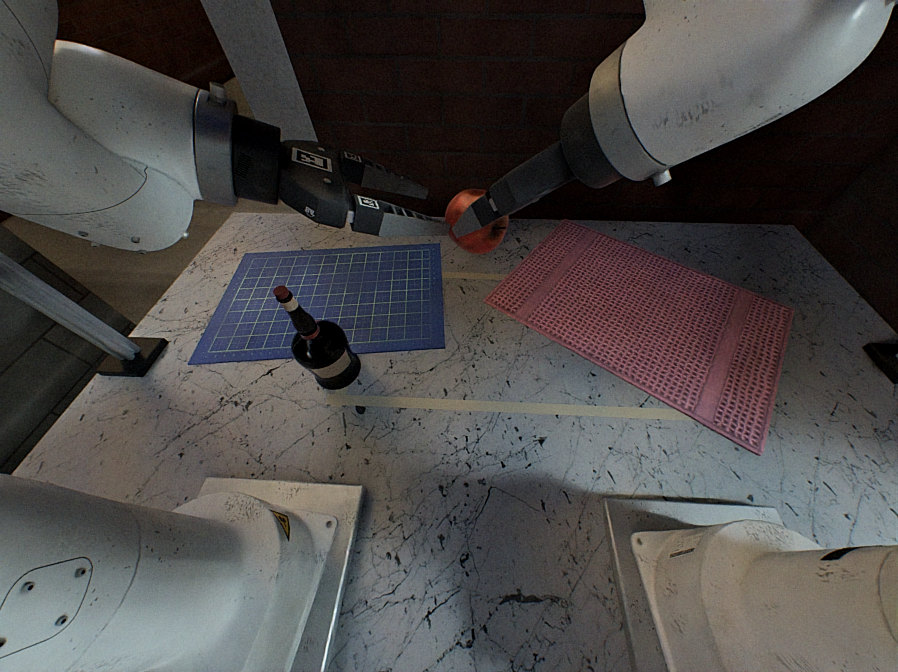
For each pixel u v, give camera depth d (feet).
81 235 0.644
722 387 1.364
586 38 2.183
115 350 1.368
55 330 3.742
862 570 0.519
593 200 3.104
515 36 2.202
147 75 0.673
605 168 0.702
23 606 0.370
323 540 0.993
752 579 0.701
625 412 1.308
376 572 0.998
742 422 1.271
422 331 1.555
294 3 2.154
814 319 1.596
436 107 2.577
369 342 1.517
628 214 3.193
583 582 0.980
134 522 0.535
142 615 0.514
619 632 0.912
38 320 3.593
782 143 2.596
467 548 1.034
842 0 0.380
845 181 2.791
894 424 1.271
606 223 2.093
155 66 9.590
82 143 0.526
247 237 2.028
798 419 1.286
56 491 0.450
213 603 0.657
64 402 3.861
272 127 0.819
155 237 0.715
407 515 1.091
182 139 0.695
